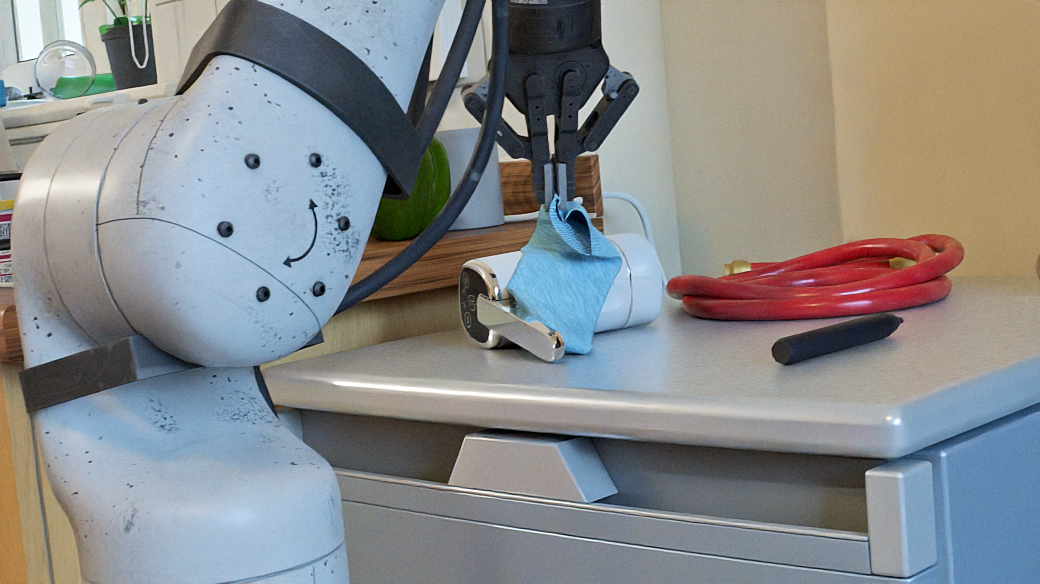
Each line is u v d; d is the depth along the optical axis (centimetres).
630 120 161.0
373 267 130.3
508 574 99.7
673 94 164.5
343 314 134.4
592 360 105.2
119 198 48.8
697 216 164.5
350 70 52.1
